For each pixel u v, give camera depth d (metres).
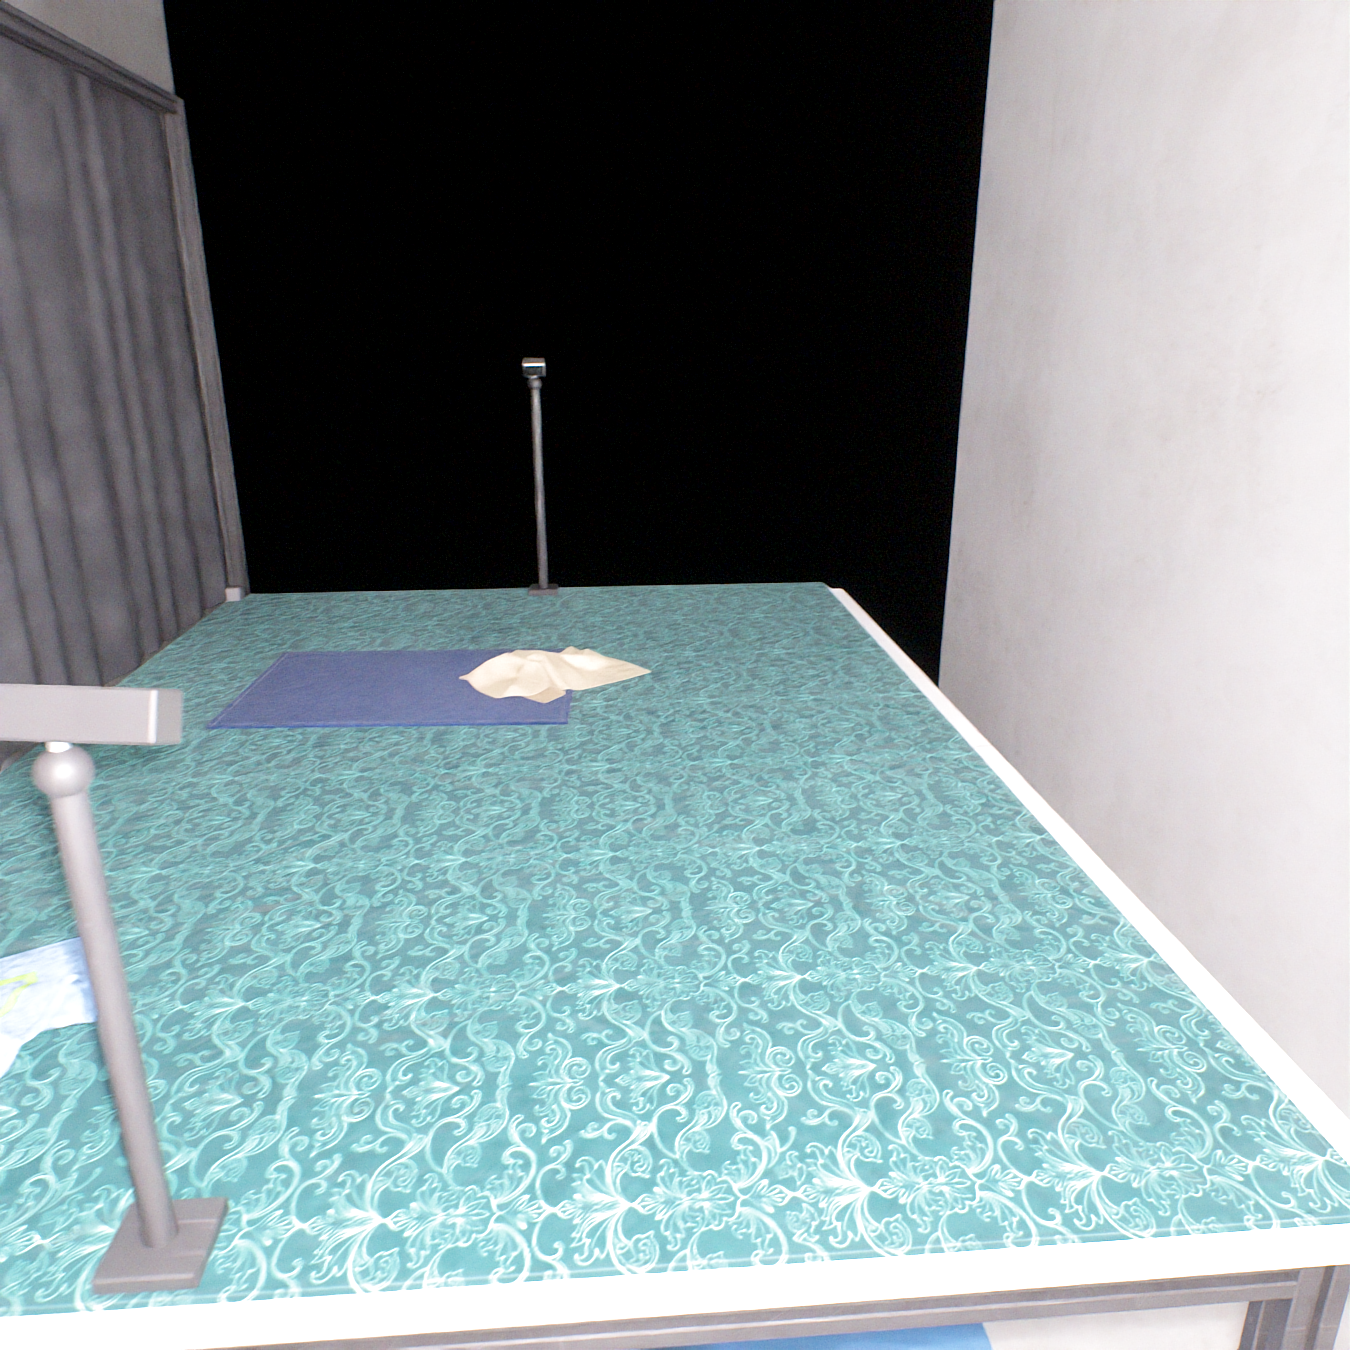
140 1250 0.622
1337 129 1.372
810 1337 1.254
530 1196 0.676
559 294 2.495
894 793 1.257
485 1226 0.654
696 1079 0.781
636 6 2.321
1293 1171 0.694
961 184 2.518
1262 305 1.532
